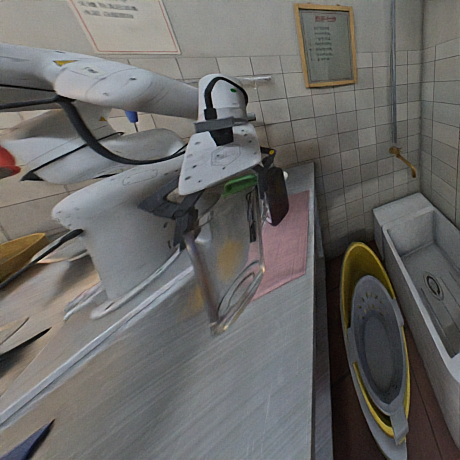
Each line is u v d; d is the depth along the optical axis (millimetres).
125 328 280
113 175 334
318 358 505
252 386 210
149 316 286
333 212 816
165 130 390
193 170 177
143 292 309
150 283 319
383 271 646
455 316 636
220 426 195
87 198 267
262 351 230
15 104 175
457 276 741
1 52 215
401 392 420
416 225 828
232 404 204
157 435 200
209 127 153
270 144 653
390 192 921
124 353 256
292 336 237
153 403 216
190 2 508
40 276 394
